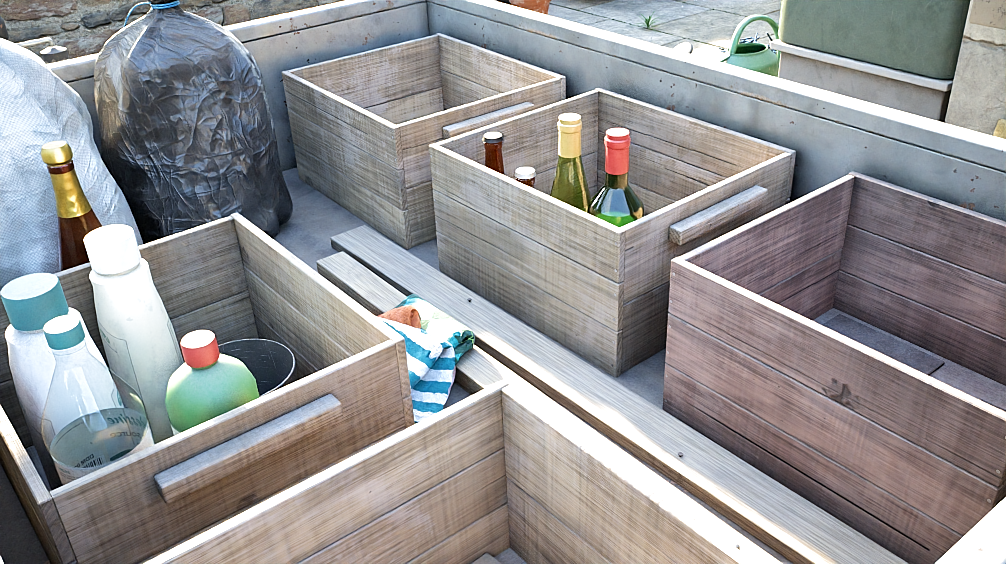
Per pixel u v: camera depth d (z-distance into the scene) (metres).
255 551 0.753
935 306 1.217
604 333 1.225
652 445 1.092
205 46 1.462
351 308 1.002
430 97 1.958
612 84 1.595
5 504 1.077
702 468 1.054
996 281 1.139
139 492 0.817
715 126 1.414
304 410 0.888
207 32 1.472
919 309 1.238
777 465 1.048
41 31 3.747
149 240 1.523
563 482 0.839
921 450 0.885
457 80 1.910
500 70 1.779
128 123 1.426
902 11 2.512
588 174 1.640
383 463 0.808
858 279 1.298
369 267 1.501
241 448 0.844
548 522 0.889
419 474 0.843
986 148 1.120
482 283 1.419
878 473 0.936
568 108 1.546
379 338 0.971
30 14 3.696
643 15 4.686
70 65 1.554
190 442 0.831
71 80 1.564
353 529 0.816
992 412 0.812
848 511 0.987
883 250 1.249
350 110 1.562
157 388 1.085
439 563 0.911
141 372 1.069
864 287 1.295
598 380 1.205
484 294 1.426
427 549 0.891
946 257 1.180
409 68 1.898
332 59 1.861
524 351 1.268
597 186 1.668
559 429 0.815
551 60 1.699
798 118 1.320
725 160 1.415
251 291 1.255
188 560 0.713
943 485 0.879
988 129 2.373
